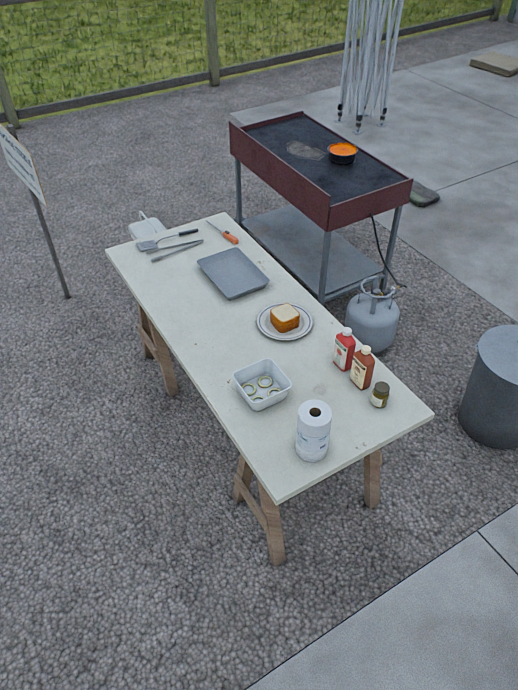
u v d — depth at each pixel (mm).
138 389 3189
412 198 4604
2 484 2755
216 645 2228
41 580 2418
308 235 3906
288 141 3522
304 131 3625
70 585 2401
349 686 2126
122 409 3085
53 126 5742
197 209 4588
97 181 4928
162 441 2929
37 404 3115
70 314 3658
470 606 2331
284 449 1987
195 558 2479
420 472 2786
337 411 2109
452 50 7320
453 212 4522
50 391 3183
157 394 3161
